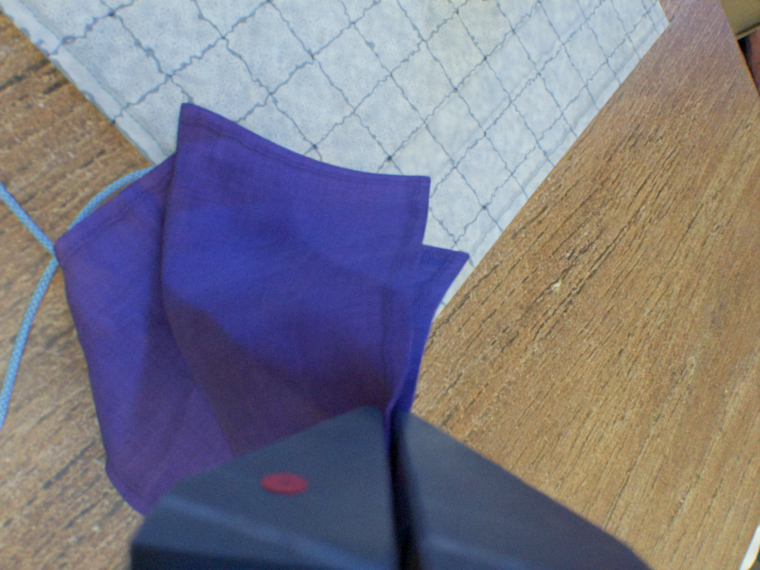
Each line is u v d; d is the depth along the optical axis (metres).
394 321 0.125
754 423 0.481
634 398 0.389
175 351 0.220
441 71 0.289
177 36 0.220
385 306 0.133
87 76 0.204
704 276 0.431
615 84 0.362
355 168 0.264
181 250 0.207
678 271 0.412
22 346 0.197
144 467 0.214
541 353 0.339
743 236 0.459
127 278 0.208
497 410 0.321
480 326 0.312
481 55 0.302
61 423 0.206
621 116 0.370
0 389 0.196
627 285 0.380
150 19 0.215
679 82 0.404
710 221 0.432
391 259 0.166
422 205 0.221
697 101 0.417
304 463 0.073
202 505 0.056
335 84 0.257
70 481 0.208
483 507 0.066
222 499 0.058
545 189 0.335
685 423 0.424
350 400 0.123
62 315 0.205
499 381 0.321
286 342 0.143
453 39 0.292
